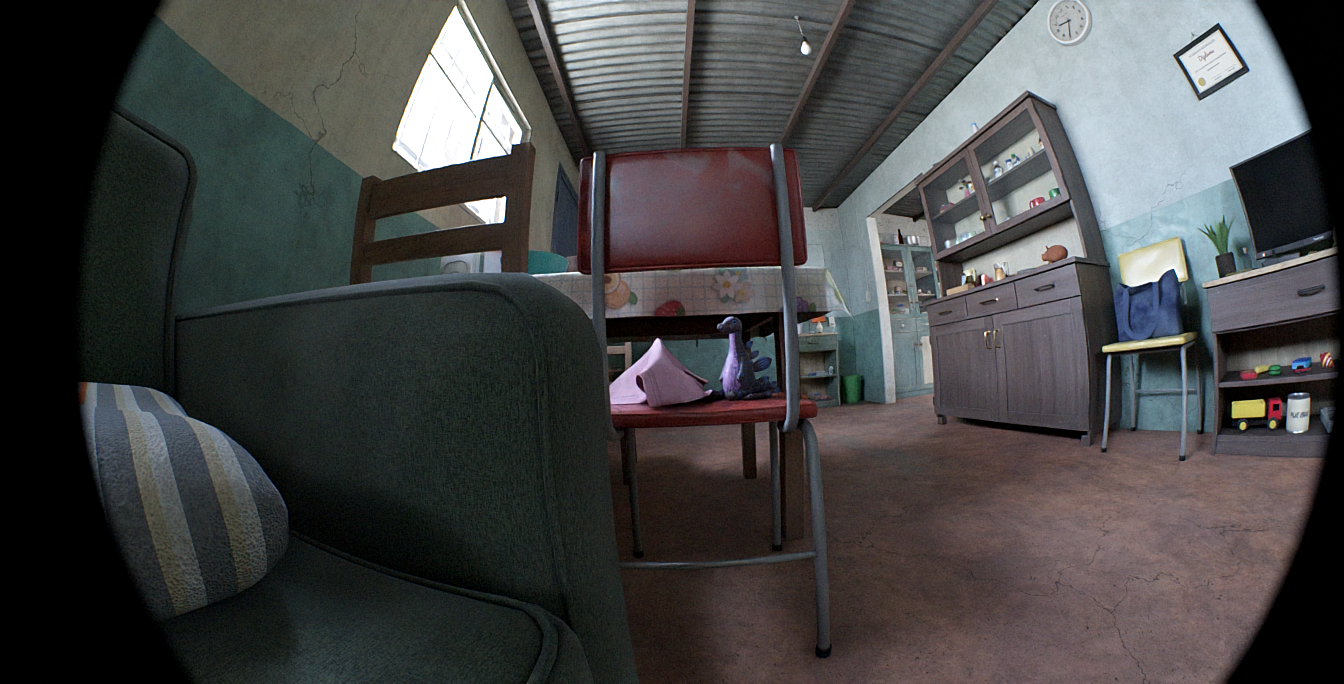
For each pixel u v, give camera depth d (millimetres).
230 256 262
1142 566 255
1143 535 327
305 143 406
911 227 4410
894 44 1663
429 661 59
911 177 2756
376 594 80
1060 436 1182
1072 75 999
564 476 175
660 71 1943
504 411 160
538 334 176
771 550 825
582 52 1670
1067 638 234
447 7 768
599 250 499
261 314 148
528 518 156
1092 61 840
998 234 1639
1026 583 415
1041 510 658
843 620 496
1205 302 531
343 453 137
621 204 528
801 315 1140
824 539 475
